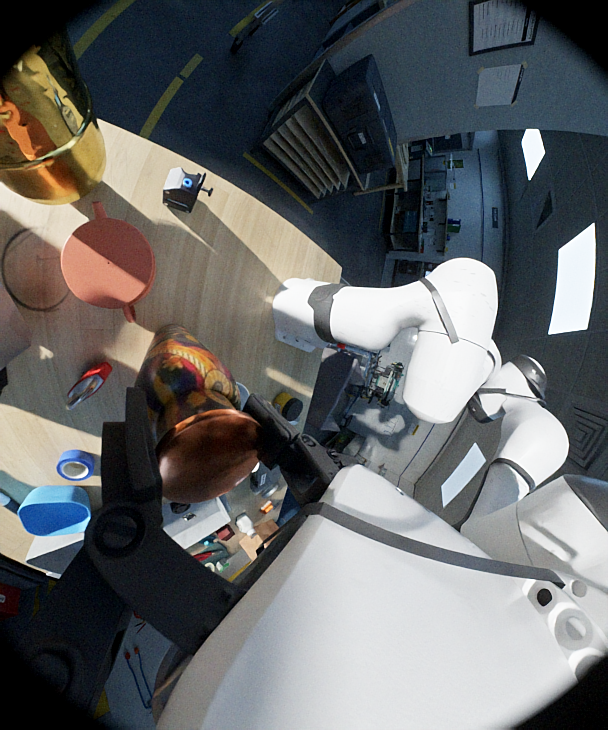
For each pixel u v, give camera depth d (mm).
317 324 266
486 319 111
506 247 1331
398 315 182
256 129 447
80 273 50
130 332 132
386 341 221
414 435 2992
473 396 262
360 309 210
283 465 73
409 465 3014
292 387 464
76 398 60
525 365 158
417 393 175
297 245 298
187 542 227
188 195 96
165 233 122
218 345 250
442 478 1974
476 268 108
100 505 94
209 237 168
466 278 117
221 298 225
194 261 169
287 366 416
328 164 677
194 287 185
